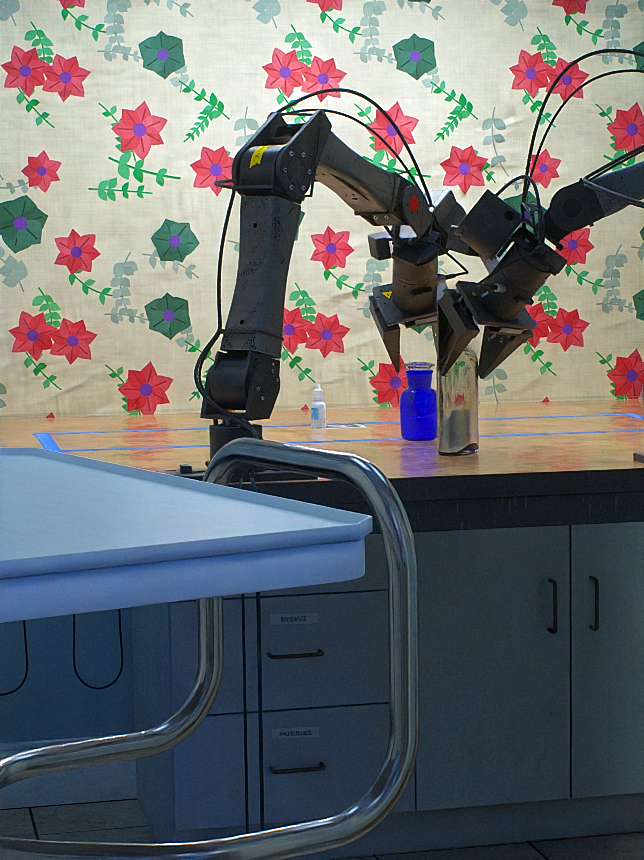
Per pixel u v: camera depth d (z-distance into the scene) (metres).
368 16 3.257
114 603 1.079
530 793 3.618
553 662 3.605
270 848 1.296
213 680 1.603
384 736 3.542
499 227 2.396
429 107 3.294
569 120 3.348
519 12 3.312
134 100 3.188
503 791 3.605
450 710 3.567
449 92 3.299
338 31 3.249
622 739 3.651
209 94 3.213
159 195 3.211
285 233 2.297
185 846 1.278
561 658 3.608
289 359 3.283
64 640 3.974
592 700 3.630
